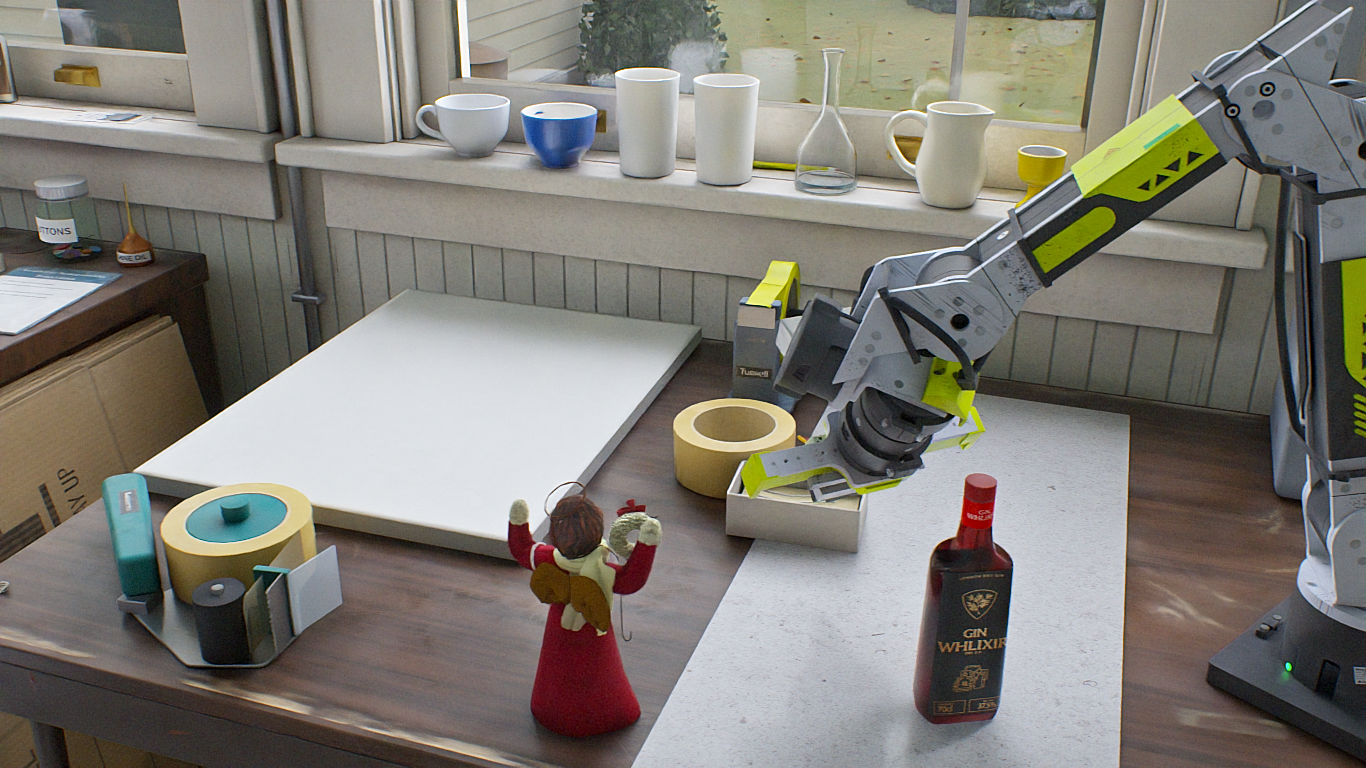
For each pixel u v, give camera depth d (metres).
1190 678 0.901
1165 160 0.733
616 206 1.487
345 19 1.503
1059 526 1.086
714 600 0.984
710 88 1.350
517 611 0.967
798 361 0.827
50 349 1.437
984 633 0.818
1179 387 1.374
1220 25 1.206
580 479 1.131
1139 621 0.964
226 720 0.874
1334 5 1.145
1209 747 0.834
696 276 1.508
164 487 1.121
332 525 1.077
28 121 1.661
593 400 1.271
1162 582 1.013
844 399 0.835
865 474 0.909
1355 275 0.743
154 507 1.105
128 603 0.951
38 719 0.943
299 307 1.718
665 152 1.415
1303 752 0.831
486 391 1.288
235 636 0.886
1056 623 0.956
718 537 1.069
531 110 1.470
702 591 0.995
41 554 1.034
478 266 1.601
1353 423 0.781
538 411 1.246
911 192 1.385
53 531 1.067
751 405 1.191
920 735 0.839
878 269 0.857
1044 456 1.204
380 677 0.893
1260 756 0.827
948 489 1.143
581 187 1.439
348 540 1.058
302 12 1.518
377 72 1.517
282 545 0.954
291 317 1.730
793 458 0.902
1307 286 0.804
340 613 0.963
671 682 0.891
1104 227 0.755
